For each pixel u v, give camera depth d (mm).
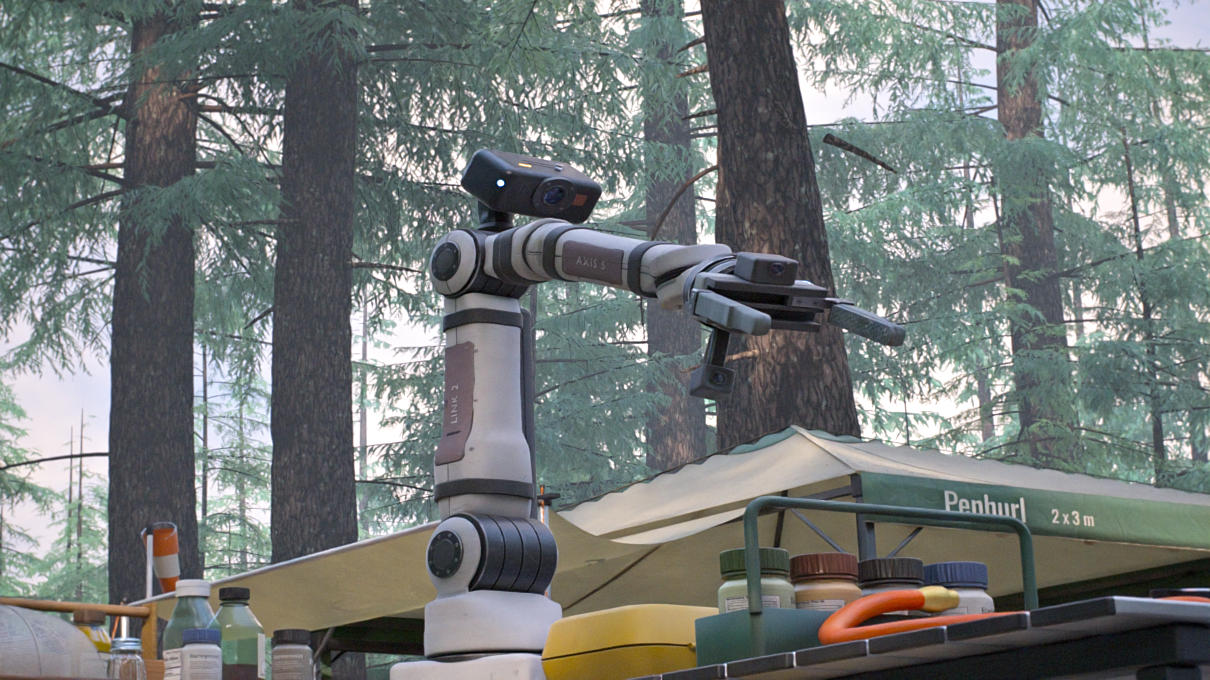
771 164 11843
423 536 7561
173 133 19110
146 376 18327
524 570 2109
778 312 1876
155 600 8721
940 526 7320
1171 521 7834
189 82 19251
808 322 1878
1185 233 48586
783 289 1859
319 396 16725
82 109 20035
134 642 3178
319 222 17185
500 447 2144
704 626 1619
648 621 1702
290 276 17087
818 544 9823
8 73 18066
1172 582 8982
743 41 12052
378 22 18060
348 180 17413
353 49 16852
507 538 2105
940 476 8048
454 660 2060
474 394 2161
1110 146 27983
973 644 1406
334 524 16432
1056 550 9217
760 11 12111
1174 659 1330
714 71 12113
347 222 17324
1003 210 28332
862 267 28143
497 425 2154
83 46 26468
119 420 18301
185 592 3299
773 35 12083
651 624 1701
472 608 2077
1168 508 7843
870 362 26148
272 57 17867
